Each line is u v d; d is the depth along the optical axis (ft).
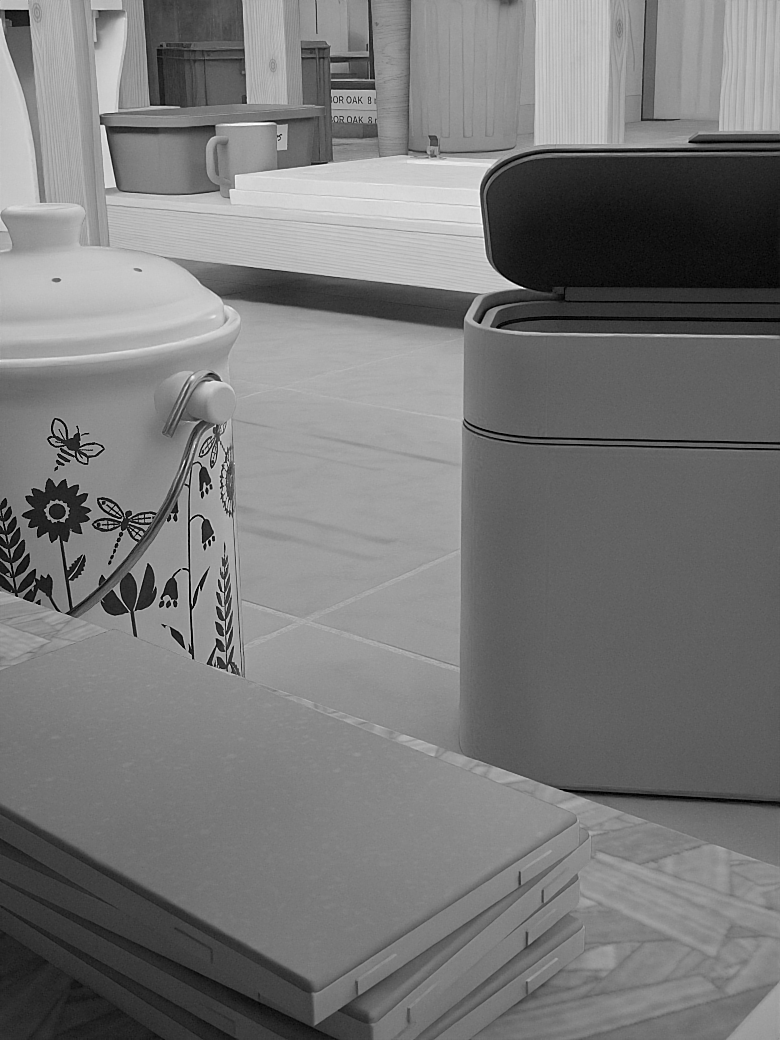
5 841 1.004
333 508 3.760
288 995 0.819
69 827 0.969
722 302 2.452
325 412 4.712
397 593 3.184
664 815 2.268
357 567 3.343
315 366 5.364
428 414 4.667
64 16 6.458
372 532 3.575
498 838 0.946
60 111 6.634
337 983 0.818
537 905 0.960
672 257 2.355
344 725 1.104
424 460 4.165
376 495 3.859
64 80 6.564
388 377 5.172
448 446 4.301
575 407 2.141
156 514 2.103
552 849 0.959
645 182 2.184
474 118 14.393
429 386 5.030
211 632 2.321
